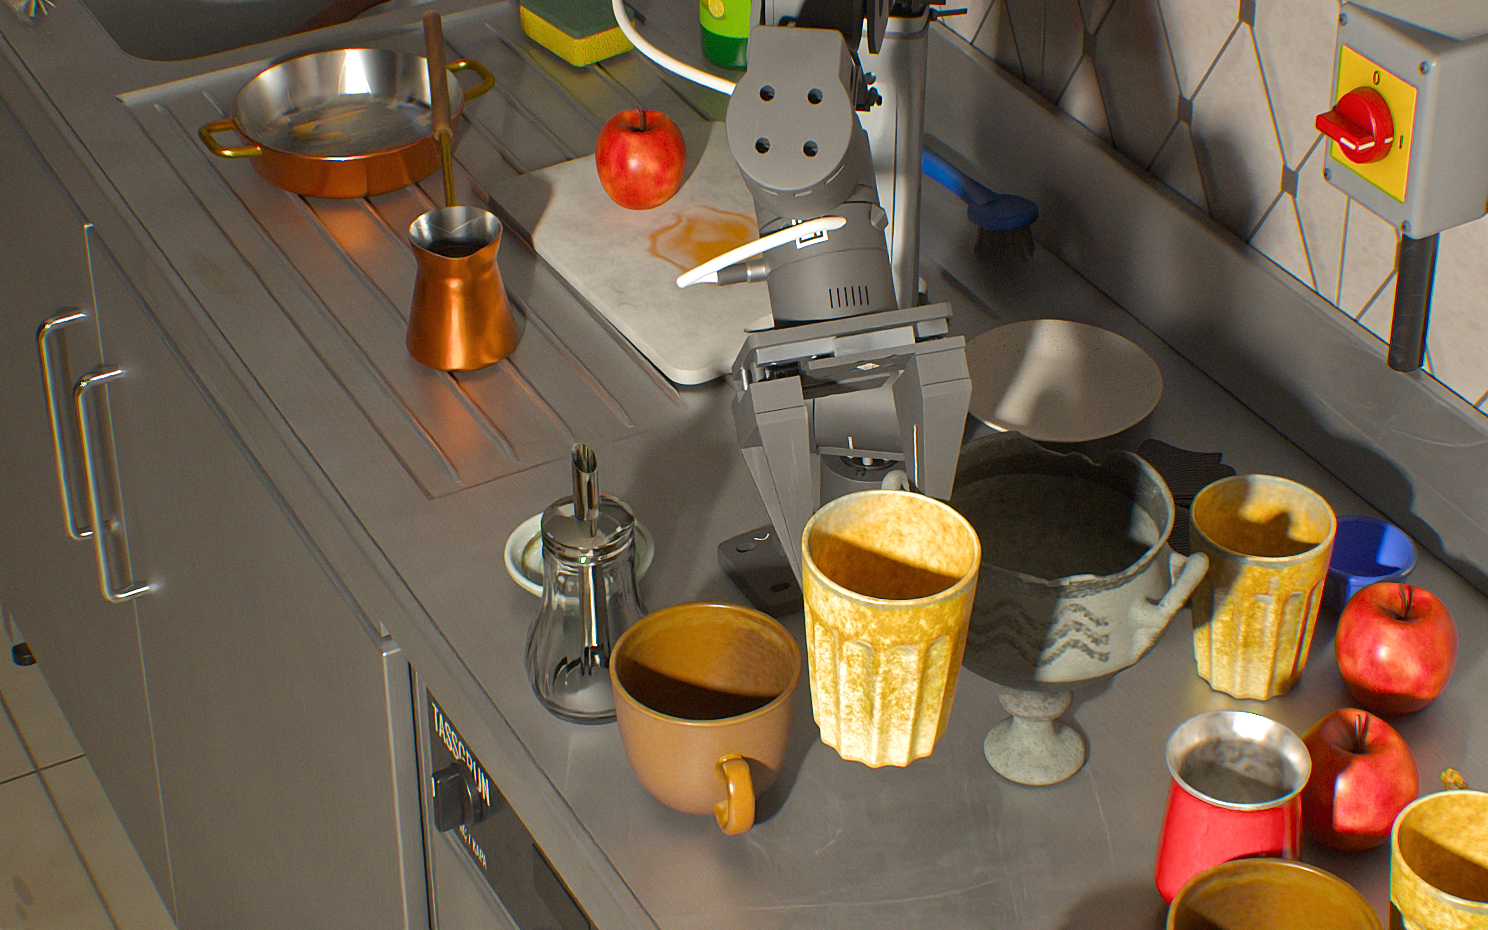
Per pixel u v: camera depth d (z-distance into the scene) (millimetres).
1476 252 1743
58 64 2447
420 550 1845
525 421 1982
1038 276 2126
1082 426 1943
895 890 1572
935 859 1592
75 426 2608
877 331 1366
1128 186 2040
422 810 1973
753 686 1661
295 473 1946
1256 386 1957
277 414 1982
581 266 2128
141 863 3023
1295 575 1652
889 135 1677
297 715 2132
